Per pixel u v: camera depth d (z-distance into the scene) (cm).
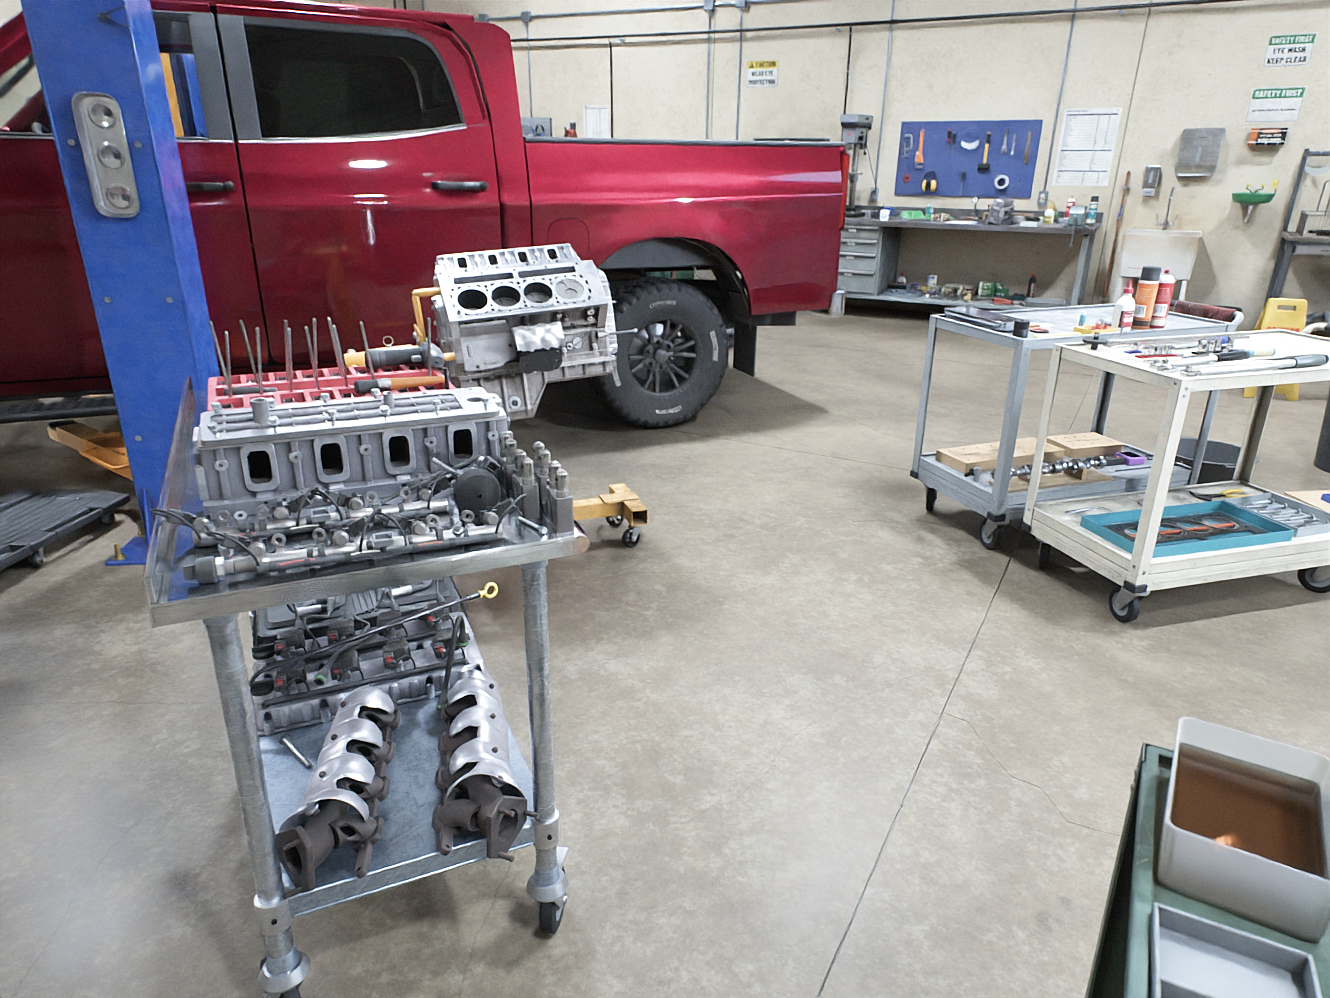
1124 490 362.5
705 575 333.8
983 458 373.4
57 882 193.7
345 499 148.3
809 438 496.2
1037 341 321.5
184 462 174.0
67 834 206.9
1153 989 71.2
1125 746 241.0
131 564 337.0
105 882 193.6
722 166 470.5
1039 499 348.4
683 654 281.1
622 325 476.0
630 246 480.3
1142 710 256.7
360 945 178.4
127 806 215.3
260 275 400.0
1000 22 793.4
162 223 313.0
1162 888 82.8
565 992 168.8
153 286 319.8
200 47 377.5
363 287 418.7
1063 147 799.2
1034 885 195.0
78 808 214.8
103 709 251.7
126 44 293.3
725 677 269.1
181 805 215.6
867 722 248.9
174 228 316.8
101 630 292.1
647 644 286.5
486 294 302.9
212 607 123.7
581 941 179.5
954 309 365.6
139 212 310.9
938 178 853.5
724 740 240.4
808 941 180.2
